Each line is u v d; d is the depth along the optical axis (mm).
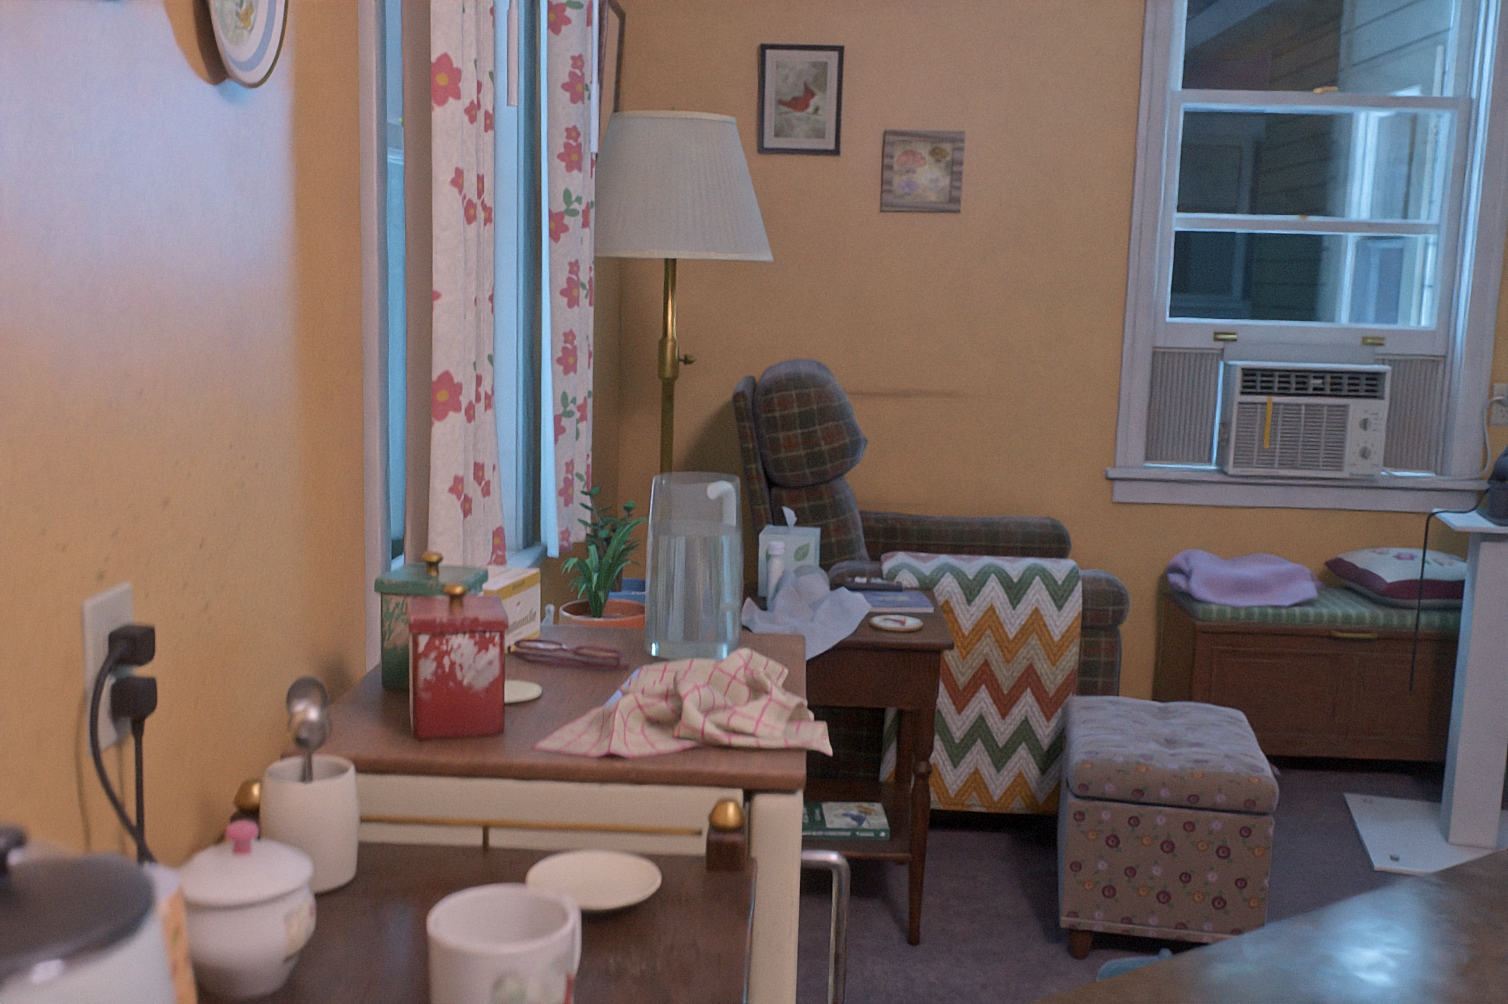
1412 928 1875
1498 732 3261
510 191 2513
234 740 1316
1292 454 3916
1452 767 3328
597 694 1417
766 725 1290
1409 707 3652
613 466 3949
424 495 1666
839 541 3316
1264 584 3704
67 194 986
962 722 3151
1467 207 3918
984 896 2998
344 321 1591
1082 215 3918
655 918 1070
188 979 727
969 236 3937
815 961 2694
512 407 2570
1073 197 3911
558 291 2434
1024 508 4045
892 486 4048
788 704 1293
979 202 3922
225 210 1255
